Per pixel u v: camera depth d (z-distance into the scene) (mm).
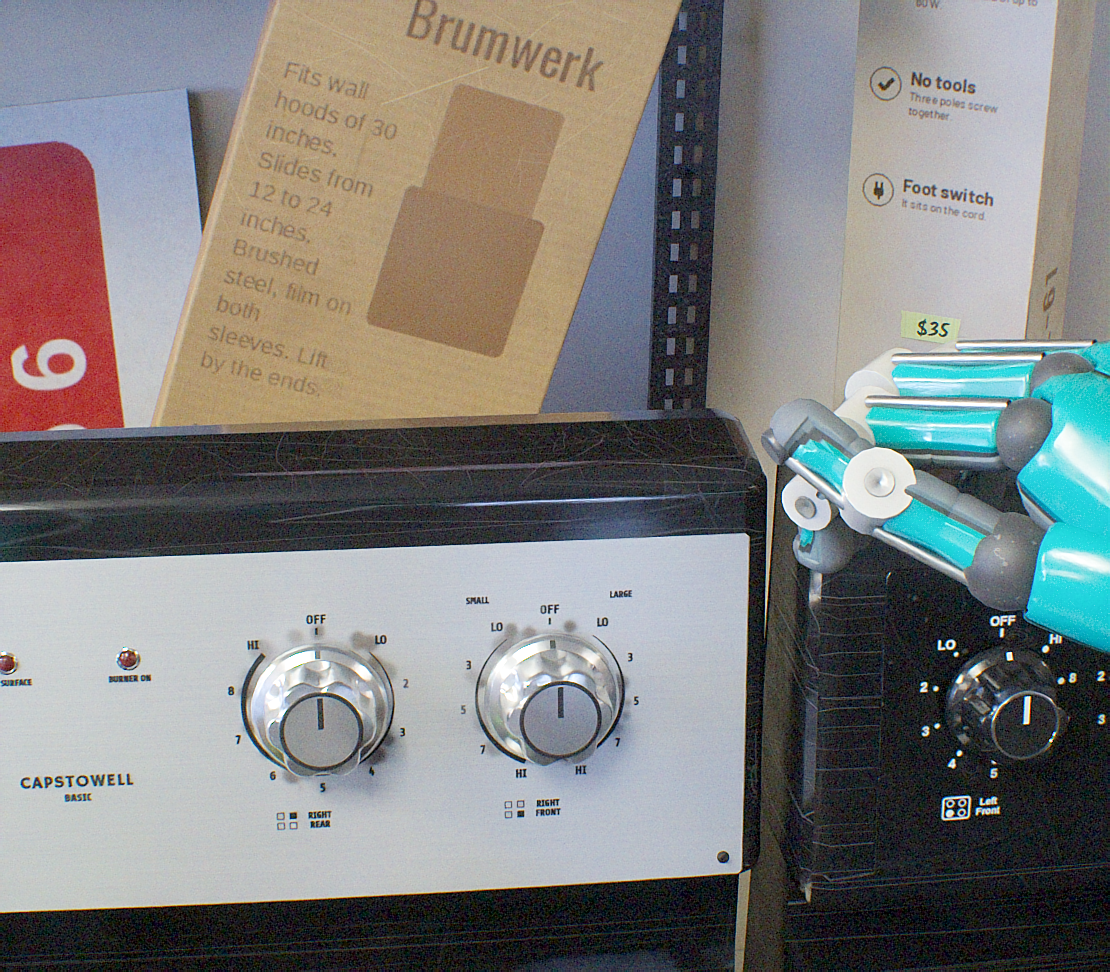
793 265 1558
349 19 1073
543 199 1128
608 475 785
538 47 1093
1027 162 1217
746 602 801
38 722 772
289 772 790
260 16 1428
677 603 797
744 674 807
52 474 767
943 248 1265
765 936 864
